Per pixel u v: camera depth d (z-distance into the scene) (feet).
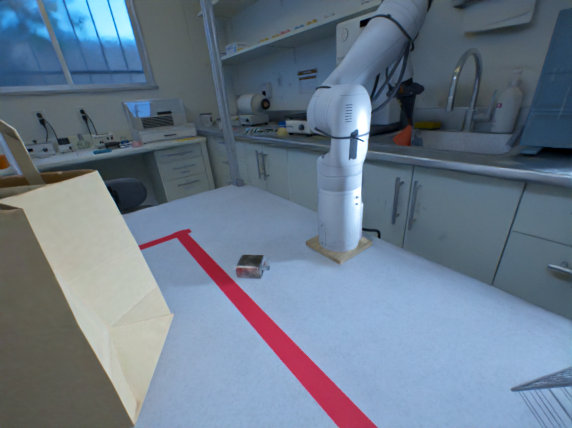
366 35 1.546
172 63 7.102
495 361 1.078
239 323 1.363
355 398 0.989
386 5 1.526
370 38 1.536
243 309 1.451
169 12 6.732
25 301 0.691
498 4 2.975
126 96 6.666
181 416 0.977
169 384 1.093
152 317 1.292
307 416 0.946
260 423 0.937
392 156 2.685
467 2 3.199
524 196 2.036
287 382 1.064
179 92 7.416
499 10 2.988
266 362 1.151
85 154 5.314
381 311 1.365
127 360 1.074
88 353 0.793
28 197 0.815
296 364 1.131
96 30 6.156
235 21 7.235
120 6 6.302
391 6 1.504
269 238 2.159
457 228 2.514
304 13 5.339
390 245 1.945
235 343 1.253
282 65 6.330
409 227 2.785
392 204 2.999
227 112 3.179
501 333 1.194
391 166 2.855
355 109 1.426
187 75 7.421
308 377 1.075
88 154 5.283
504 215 2.180
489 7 3.041
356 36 3.382
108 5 6.164
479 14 3.130
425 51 3.861
